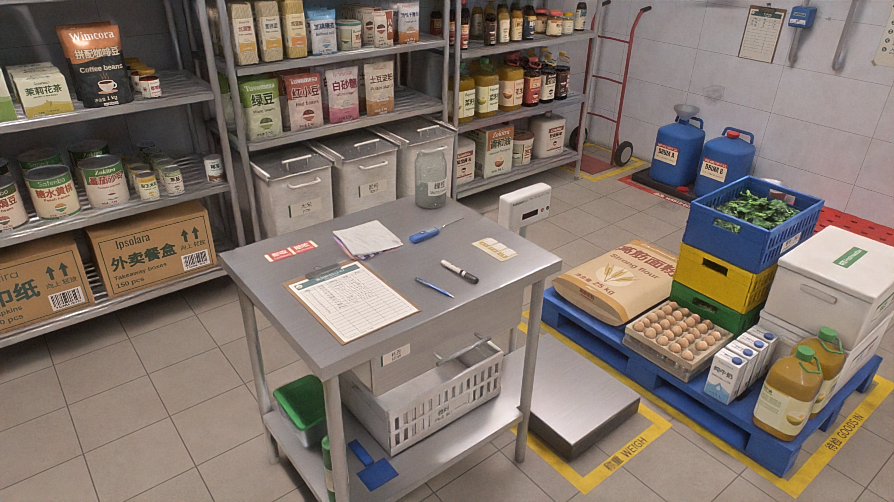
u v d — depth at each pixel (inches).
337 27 112.36
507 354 101.79
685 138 159.92
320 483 69.69
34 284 95.70
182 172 111.66
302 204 112.64
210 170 106.71
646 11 163.42
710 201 100.12
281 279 64.04
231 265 66.33
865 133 138.40
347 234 71.52
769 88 152.09
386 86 121.42
